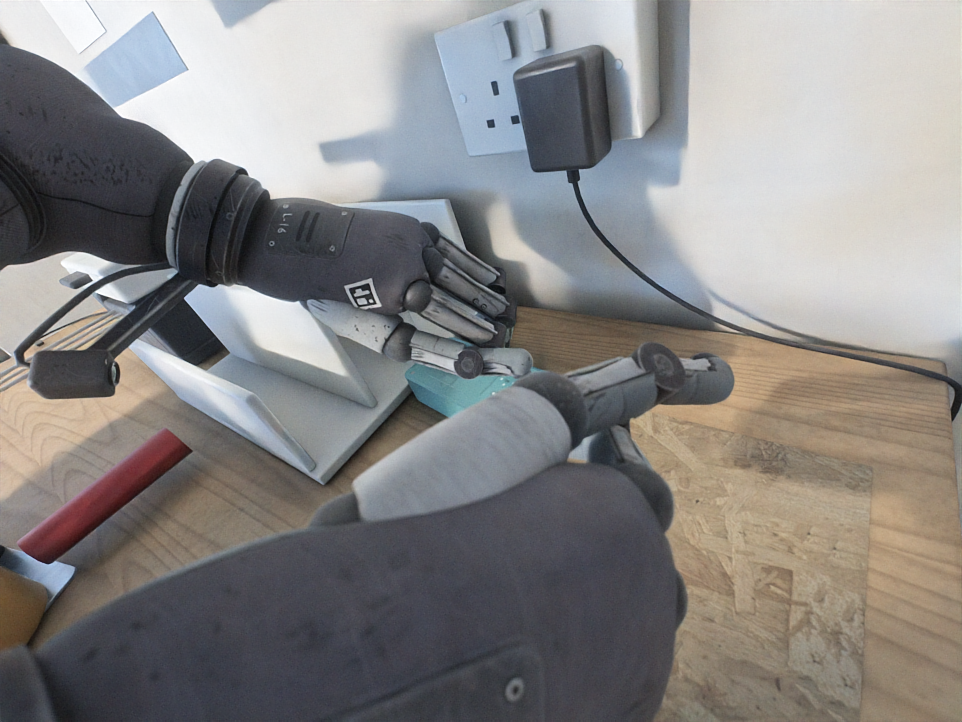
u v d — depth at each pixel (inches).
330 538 2.45
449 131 15.57
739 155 11.20
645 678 2.98
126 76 10.66
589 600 2.69
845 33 8.81
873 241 10.85
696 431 11.48
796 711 6.99
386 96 16.07
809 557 8.58
